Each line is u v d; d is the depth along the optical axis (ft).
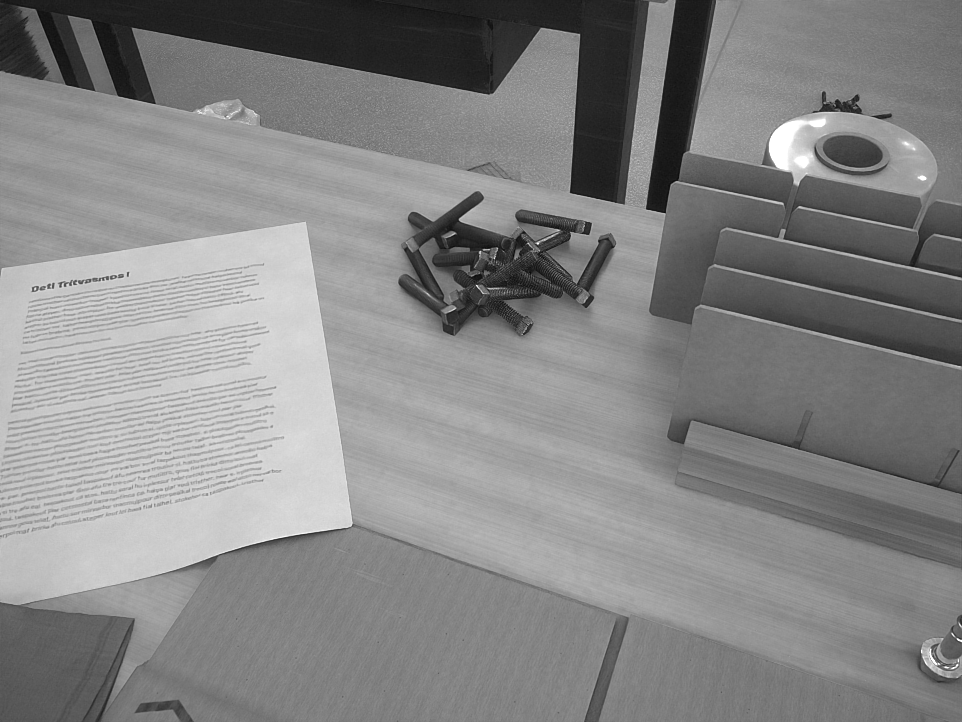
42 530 1.580
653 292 1.829
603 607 1.460
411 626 1.417
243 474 1.648
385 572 1.485
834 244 1.603
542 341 1.880
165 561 1.529
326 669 1.371
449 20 2.933
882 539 1.516
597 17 2.555
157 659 1.388
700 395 1.539
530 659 1.376
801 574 1.494
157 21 3.401
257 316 1.947
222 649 1.397
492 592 1.455
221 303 1.978
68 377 1.833
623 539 1.547
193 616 1.437
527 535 1.556
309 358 1.857
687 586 1.483
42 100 2.593
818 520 1.543
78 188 2.290
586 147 2.874
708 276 1.495
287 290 2.004
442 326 1.896
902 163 3.828
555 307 1.951
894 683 1.364
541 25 2.691
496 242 1.905
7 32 6.056
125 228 2.173
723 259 1.587
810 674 1.376
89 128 2.485
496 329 1.908
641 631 1.404
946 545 1.467
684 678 1.351
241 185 2.286
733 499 1.590
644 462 1.659
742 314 1.400
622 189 3.040
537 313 1.939
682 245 1.726
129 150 2.406
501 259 1.914
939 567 1.498
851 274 1.511
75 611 1.473
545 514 1.585
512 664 1.371
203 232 2.156
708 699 1.328
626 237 2.111
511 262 1.862
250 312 1.956
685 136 4.523
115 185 2.296
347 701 1.337
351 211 2.202
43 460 1.687
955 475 1.447
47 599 1.489
